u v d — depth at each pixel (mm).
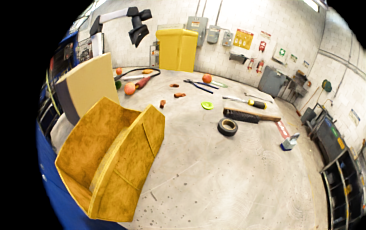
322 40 1232
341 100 1200
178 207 172
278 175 259
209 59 2982
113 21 1407
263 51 2488
